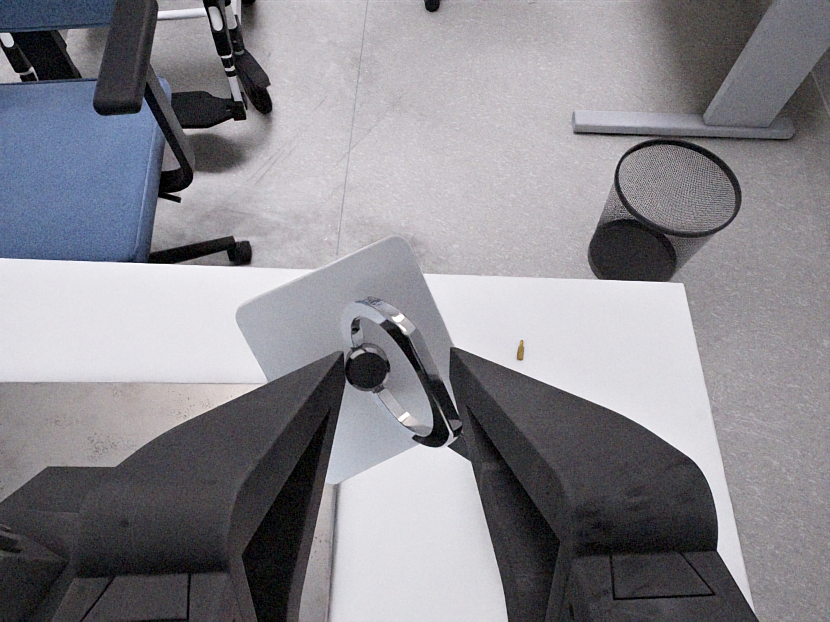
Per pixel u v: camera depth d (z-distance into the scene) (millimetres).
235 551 70
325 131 1593
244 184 1500
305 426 105
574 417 92
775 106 1497
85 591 67
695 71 1730
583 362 481
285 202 1473
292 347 145
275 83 1682
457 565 405
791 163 1559
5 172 911
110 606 65
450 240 1423
